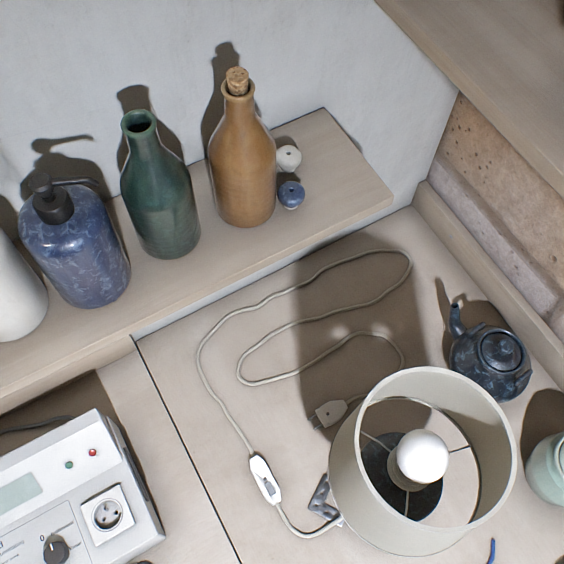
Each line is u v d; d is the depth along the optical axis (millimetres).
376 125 901
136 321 639
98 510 851
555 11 585
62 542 816
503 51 557
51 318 639
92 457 862
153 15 547
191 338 1060
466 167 1025
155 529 836
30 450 835
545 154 500
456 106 978
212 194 720
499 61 551
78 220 542
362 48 739
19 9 478
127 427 984
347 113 835
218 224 699
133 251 680
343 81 772
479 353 943
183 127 686
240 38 623
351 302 1098
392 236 1168
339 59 733
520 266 1008
